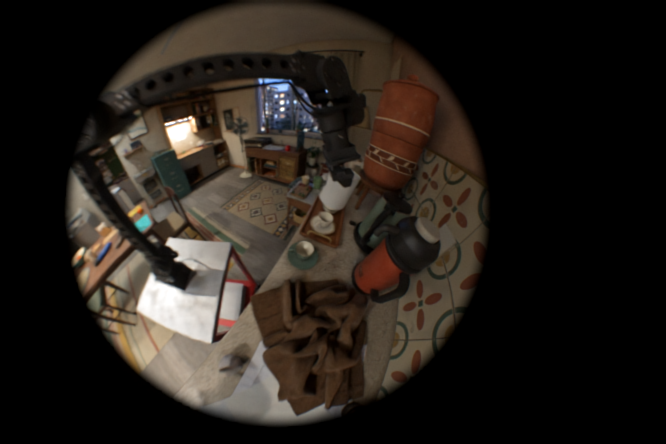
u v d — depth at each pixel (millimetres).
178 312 278
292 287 332
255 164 2299
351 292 288
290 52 997
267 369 166
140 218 751
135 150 1355
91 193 82
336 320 217
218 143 2673
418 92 150
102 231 521
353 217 549
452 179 154
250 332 241
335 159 220
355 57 687
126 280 860
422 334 98
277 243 1459
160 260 255
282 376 149
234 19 361
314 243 455
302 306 271
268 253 1361
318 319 219
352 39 555
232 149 2927
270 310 286
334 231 487
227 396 99
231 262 1266
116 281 791
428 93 129
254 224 1684
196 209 1953
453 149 143
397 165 332
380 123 320
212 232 1579
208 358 171
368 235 327
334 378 120
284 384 129
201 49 700
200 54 800
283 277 364
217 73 94
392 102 236
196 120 2036
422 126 203
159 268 243
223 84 1787
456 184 139
